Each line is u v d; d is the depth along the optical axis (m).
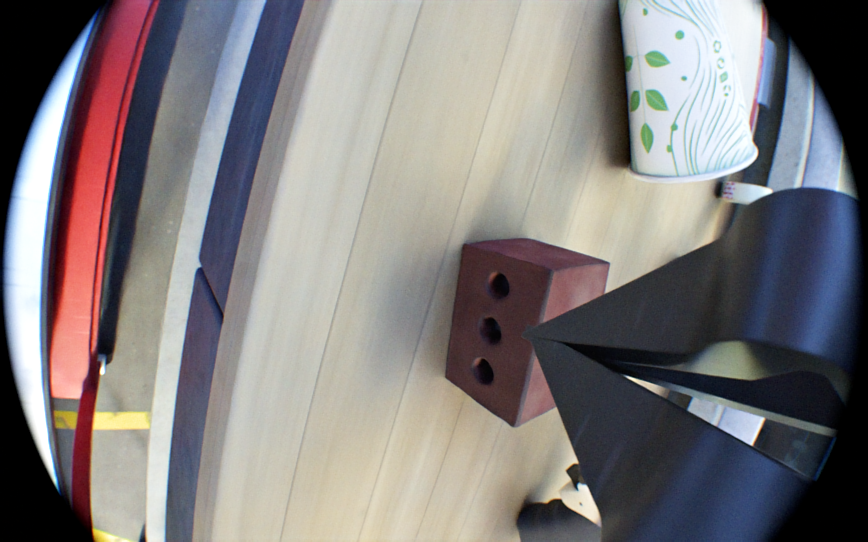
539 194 0.208
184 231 0.672
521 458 0.288
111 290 0.772
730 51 0.179
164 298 0.849
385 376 0.176
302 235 0.133
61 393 0.583
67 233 0.539
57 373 0.573
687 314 0.053
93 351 0.620
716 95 0.183
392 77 0.136
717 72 0.179
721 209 0.441
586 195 0.237
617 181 0.257
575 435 0.063
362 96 0.131
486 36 0.156
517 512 0.317
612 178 0.251
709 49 0.175
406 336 0.177
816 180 0.446
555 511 0.276
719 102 0.185
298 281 0.137
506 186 0.190
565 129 0.206
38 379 0.190
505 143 0.181
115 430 0.844
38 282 0.181
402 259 0.163
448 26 0.143
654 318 0.059
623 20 0.197
